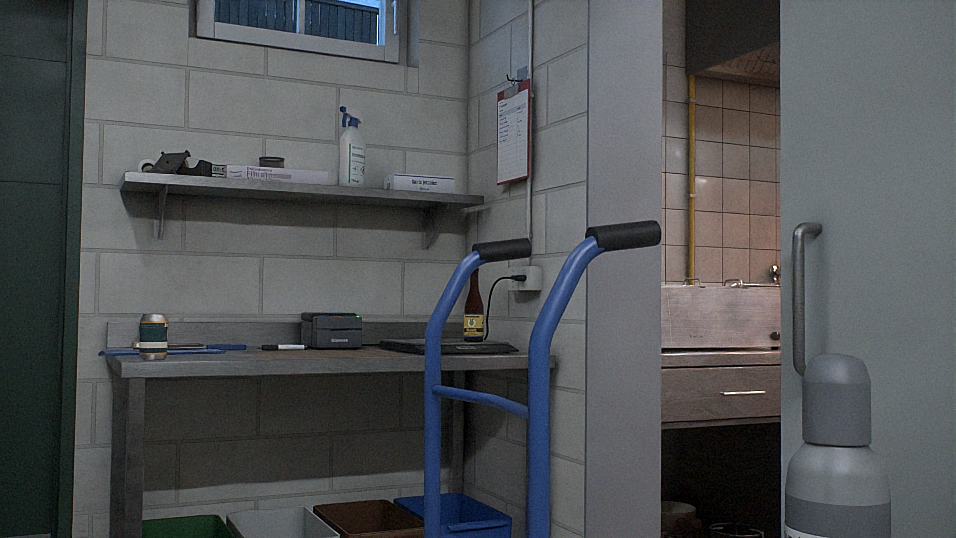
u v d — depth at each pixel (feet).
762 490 10.662
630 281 8.563
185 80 9.505
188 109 9.509
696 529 11.452
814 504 4.017
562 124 8.861
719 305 9.803
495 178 10.181
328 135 10.155
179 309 9.401
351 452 10.158
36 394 9.385
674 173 12.249
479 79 10.642
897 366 5.046
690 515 11.137
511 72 9.908
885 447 5.104
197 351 8.254
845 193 5.413
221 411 9.554
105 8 9.185
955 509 4.700
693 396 9.237
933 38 4.896
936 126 4.864
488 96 10.406
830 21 5.555
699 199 12.413
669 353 9.221
